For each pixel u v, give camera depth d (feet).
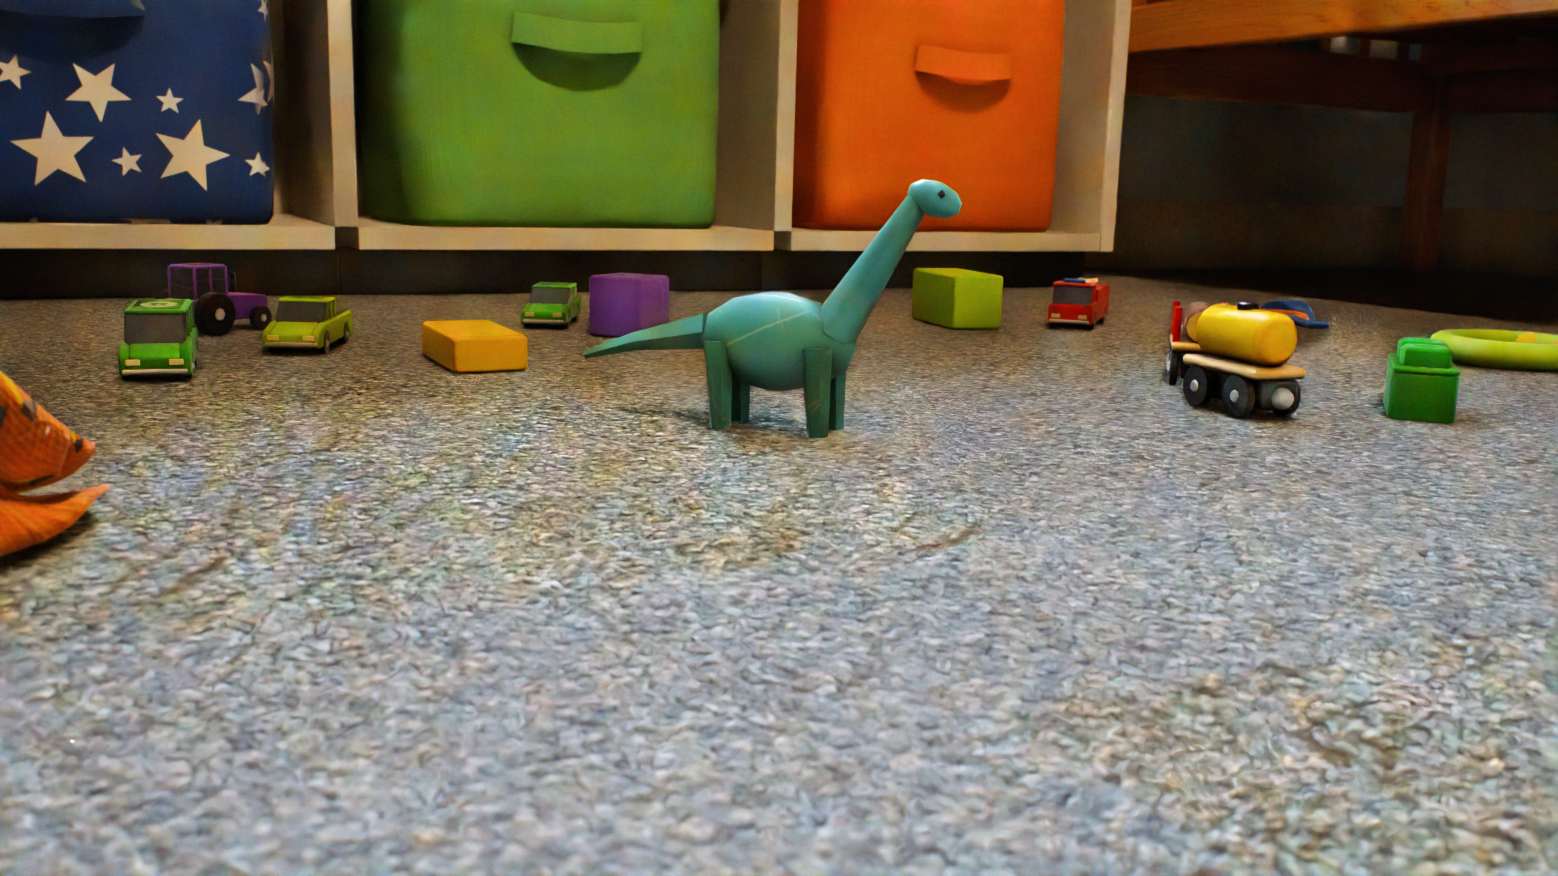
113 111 3.273
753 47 4.127
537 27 3.626
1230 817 0.773
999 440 1.886
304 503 1.425
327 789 0.775
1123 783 0.813
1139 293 4.567
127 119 3.289
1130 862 0.719
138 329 2.161
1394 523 1.476
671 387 2.269
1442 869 0.721
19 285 3.354
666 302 2.976
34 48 3.180
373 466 1.609
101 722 0.858
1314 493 1.612
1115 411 2.158
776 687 0.950
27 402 1.161
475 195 3.707
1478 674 1.017
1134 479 1.660
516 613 1.092
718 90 4.025
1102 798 0.793
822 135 4.187
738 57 4.226
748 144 4.199
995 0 4.328
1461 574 1.285
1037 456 1.783
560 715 0.890
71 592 1.112
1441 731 0.907
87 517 1.345
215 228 3.392
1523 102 5.868
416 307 3.432
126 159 3.309
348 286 3.701
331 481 1.527
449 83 3.618
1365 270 6.331
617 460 1.682
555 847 0.717
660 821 0.749
